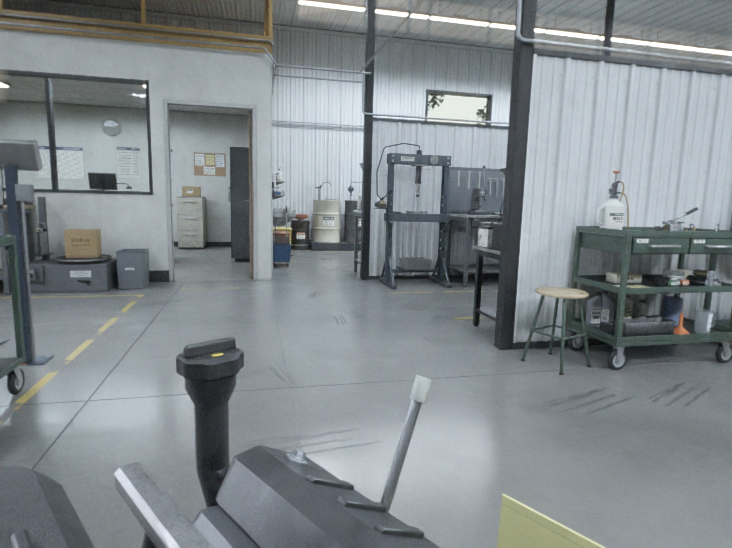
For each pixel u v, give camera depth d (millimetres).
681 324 3301
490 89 10975
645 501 1756
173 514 322
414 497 1744
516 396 2678
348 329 3959
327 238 9904
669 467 1989
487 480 1862
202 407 454
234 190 7619
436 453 2052
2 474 304
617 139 3501
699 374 3108
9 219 2829
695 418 2458
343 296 5287
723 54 10907
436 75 10642
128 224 5705
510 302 3471
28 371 2859
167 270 5878
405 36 10220
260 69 5790
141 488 350
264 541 366
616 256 3621
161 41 5501
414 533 356
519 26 3150
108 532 1523
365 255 6375
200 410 457
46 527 257
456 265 6570
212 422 458
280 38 9813
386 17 9236
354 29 9936
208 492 464
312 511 355
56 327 3796
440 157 5922
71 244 5139
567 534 341
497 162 6630
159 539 306
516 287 3467
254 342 3541
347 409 2457
